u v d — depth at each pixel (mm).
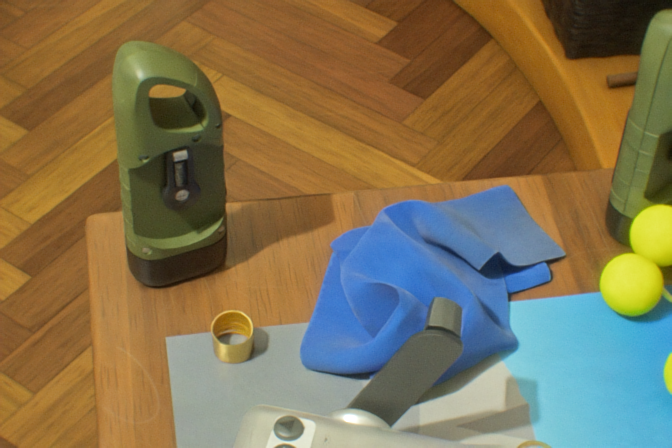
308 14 1794
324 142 1616
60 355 1373
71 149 1591
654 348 662
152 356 649
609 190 742
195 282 683
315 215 720
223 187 659
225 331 660
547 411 633
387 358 627
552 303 681
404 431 622
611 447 619
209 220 670
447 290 646
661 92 641
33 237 1488
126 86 593
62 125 1621
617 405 637
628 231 702
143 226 654
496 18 1742
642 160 670
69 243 1484
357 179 1572
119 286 680
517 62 1720
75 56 1714
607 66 1615
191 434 617
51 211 1518
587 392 642
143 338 657
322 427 577
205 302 674
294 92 1679
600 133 1529
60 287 1438
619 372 651
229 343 654
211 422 622
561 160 1608
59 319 1407
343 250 691
